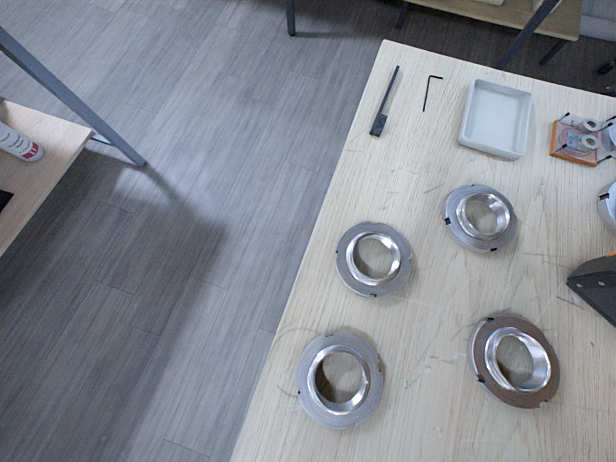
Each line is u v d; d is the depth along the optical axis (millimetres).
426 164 386
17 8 1647
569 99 430
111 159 1371
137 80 1526
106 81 1516
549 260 349
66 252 1222
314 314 319
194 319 1154
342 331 314
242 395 1075
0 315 1136
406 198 368
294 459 276
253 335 1143
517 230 360
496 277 340
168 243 1250
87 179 1333
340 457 278
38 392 1059
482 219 363
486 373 295
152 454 1009
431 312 324
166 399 1062
